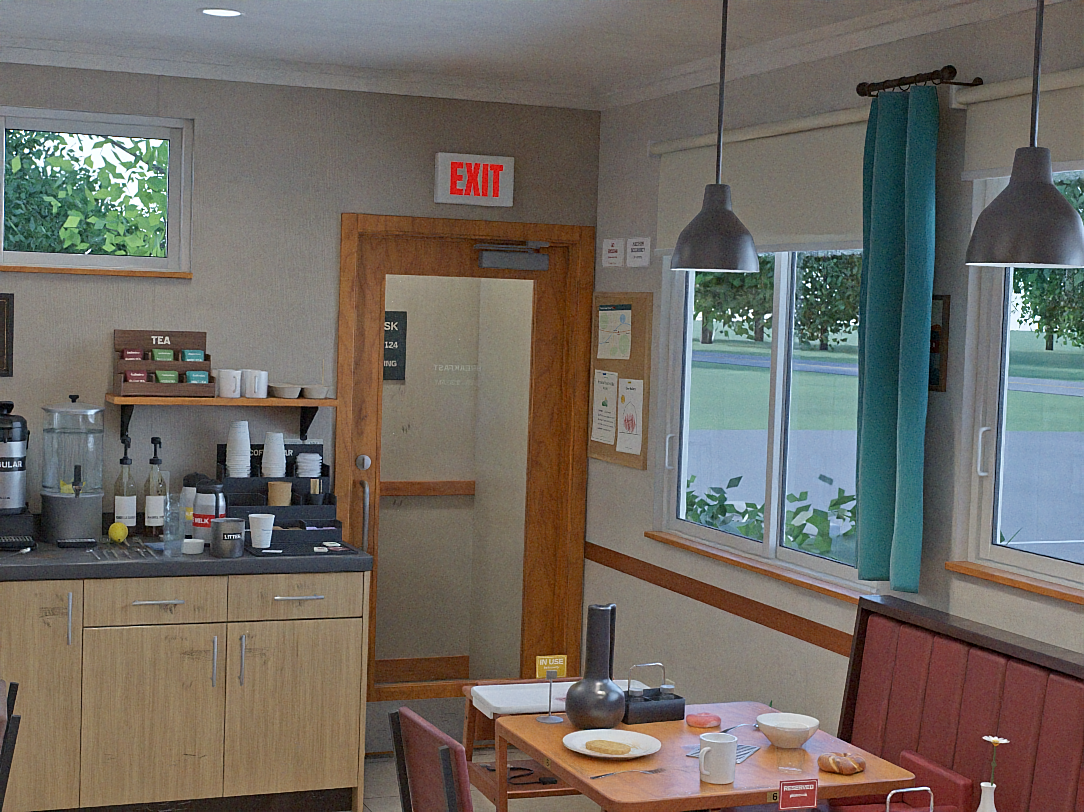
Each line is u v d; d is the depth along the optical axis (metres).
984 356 4.486
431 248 6.591
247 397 6.100
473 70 6.314
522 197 6.632
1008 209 2.855
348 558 5.782
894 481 4.617
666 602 6.141
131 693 5.562
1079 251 2.839
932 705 4.431
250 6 5.089
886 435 4.600
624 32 5.333
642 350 6.325
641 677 6.330
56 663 5.467
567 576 6.806
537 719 4.234
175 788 5.637
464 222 6.537
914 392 4.462
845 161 5.024
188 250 6.206
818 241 5.158
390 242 6.528
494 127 6.570
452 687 6.740
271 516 5.913
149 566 5.534
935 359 4.608
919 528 4.466
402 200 6.453
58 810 5.569
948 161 4.577
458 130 6.517
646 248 6.321
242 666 5.648
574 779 3.765
